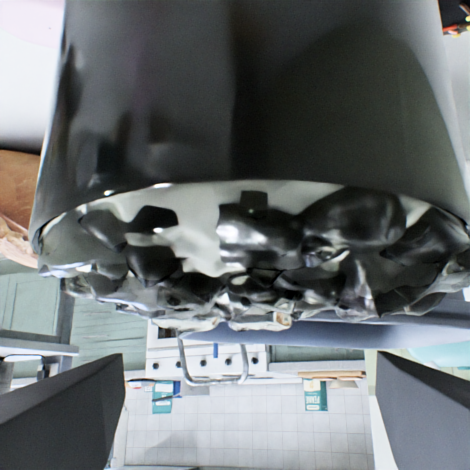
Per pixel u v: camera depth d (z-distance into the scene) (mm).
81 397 89
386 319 353
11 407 76
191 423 3620
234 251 87
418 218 86
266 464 3323
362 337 484
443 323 370
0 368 1877
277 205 78
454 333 430
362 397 3171
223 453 3464
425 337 458
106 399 100
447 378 88
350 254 92
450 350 1510
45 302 3732
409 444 92
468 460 74
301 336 463
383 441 1661
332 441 3183
